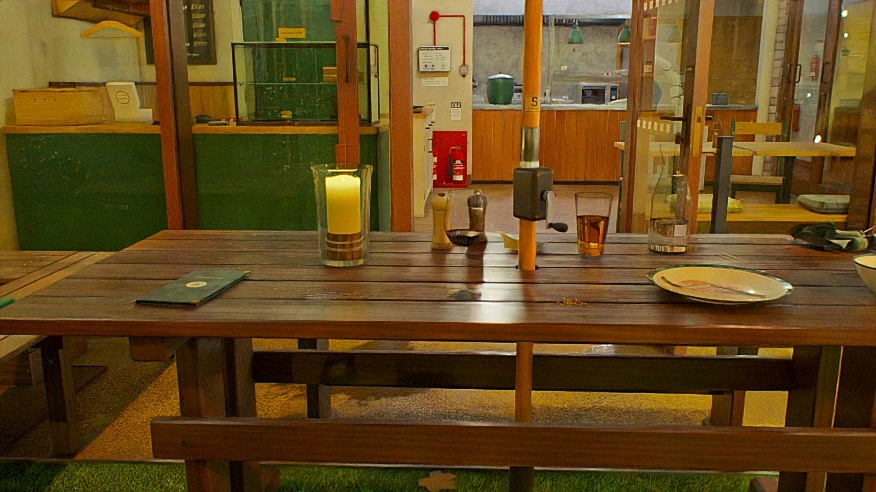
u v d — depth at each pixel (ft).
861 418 4.962
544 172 5.061
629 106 11.886
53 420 7.516
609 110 26.700
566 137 26.976
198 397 5.011
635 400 8.882
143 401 8.863
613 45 36.847
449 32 26.324
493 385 6.203
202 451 4.991
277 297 4.597
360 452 4.945
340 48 11.628
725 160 10.194
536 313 4.276
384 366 6.205
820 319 4.165
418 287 4.819
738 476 7.198
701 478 7.131
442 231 5.911
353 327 4.143
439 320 4.152
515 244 5.996
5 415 8.403
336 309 4.354
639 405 8.744
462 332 4.124
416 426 4.895
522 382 5.475
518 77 37.377
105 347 10.666
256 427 4.935
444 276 5.088
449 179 27.423
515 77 37.383
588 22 36.284
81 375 9.547
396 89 11.917
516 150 27.155
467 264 5.423
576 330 4.094
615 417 8.432
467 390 9.172
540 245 5.844
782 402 8.823
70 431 7.572
